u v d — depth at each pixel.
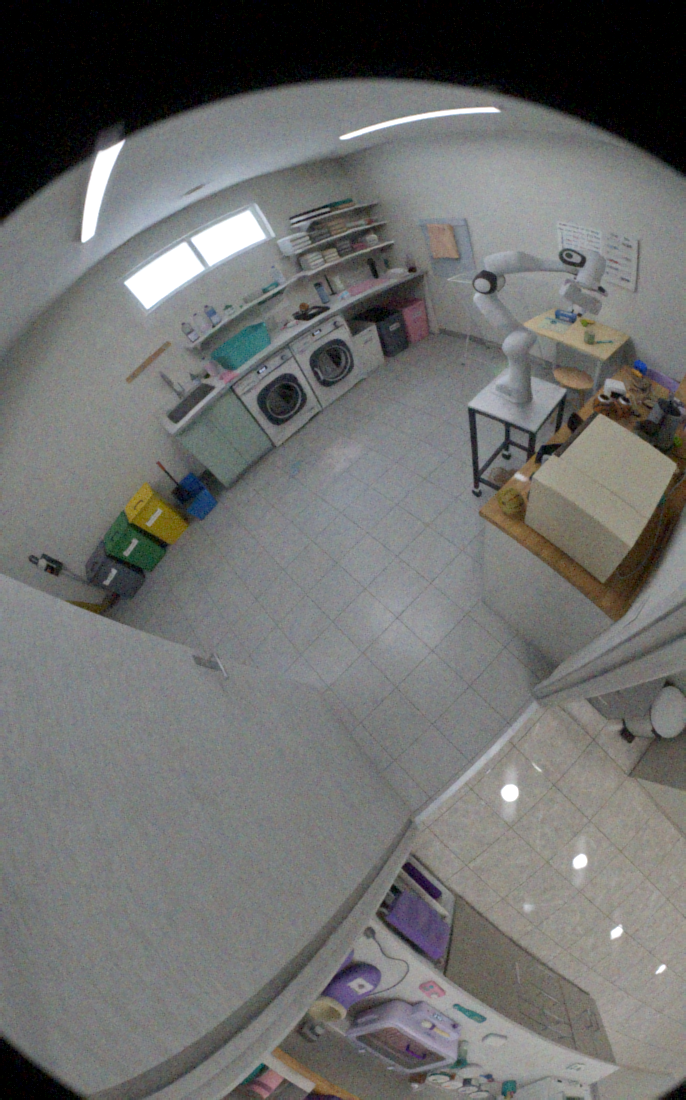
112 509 2.519
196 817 0.579
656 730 1.146
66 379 1.342
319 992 0.408
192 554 2.791
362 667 2.031
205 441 2.312
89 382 1.529
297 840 0.793
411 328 2.697
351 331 2.743
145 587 2.909
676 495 0.891
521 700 1.716
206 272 1.423
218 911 0.420
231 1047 0.175
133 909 0.293
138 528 2.629
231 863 0.550
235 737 0.951
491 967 0.902
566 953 1.128
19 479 1.538
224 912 0.428
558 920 1.243
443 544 2.102
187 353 1.982
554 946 1.178
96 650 0.647
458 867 1.539
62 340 1.055
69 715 0.458
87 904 0.233
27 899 0.152
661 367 1.346
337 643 2.121
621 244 0.621
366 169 0.851
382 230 1.704
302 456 2.726
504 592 1.544
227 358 1.930
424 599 2.038
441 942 0.856
